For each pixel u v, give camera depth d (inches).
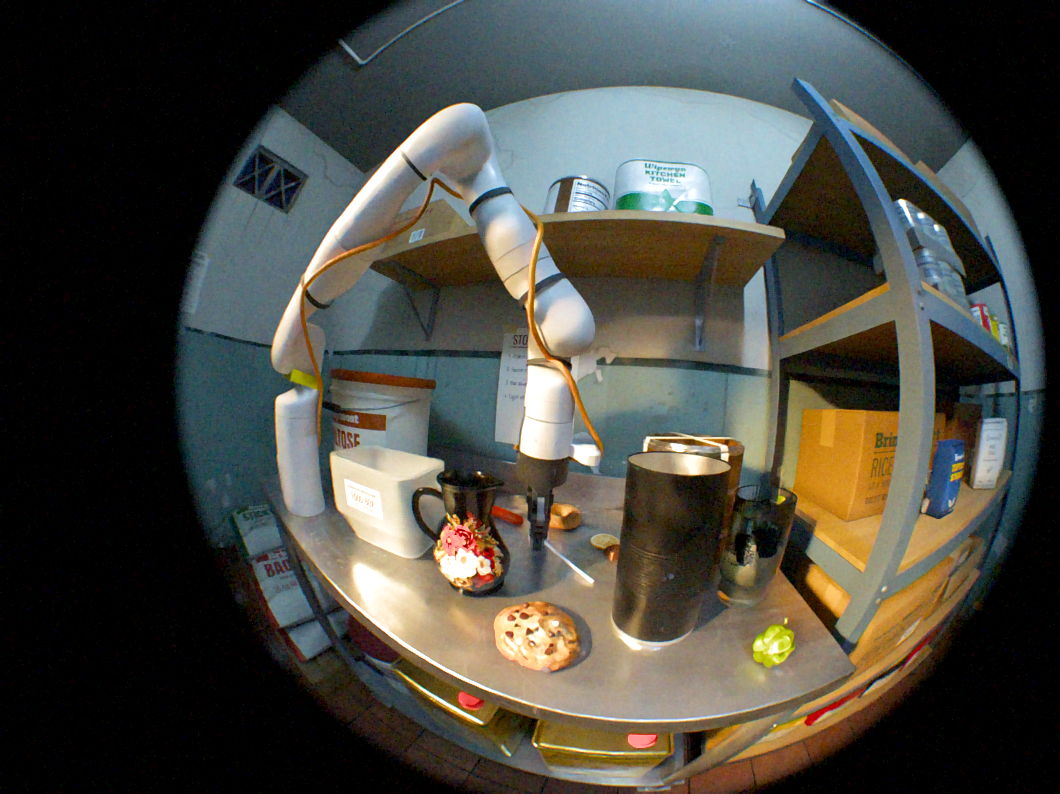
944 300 5.71
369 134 25.14
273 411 25.59
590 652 6.77
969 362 9.95
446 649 5.15
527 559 13.26
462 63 17.64
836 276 22.61
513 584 10.63
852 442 13.20
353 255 8.31
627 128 27.20
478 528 9.67
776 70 16.17
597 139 27.51
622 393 24.62
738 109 25.66
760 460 22.59
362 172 36.31
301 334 8.80
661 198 18.25
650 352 24.59
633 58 21.56
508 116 30.59
